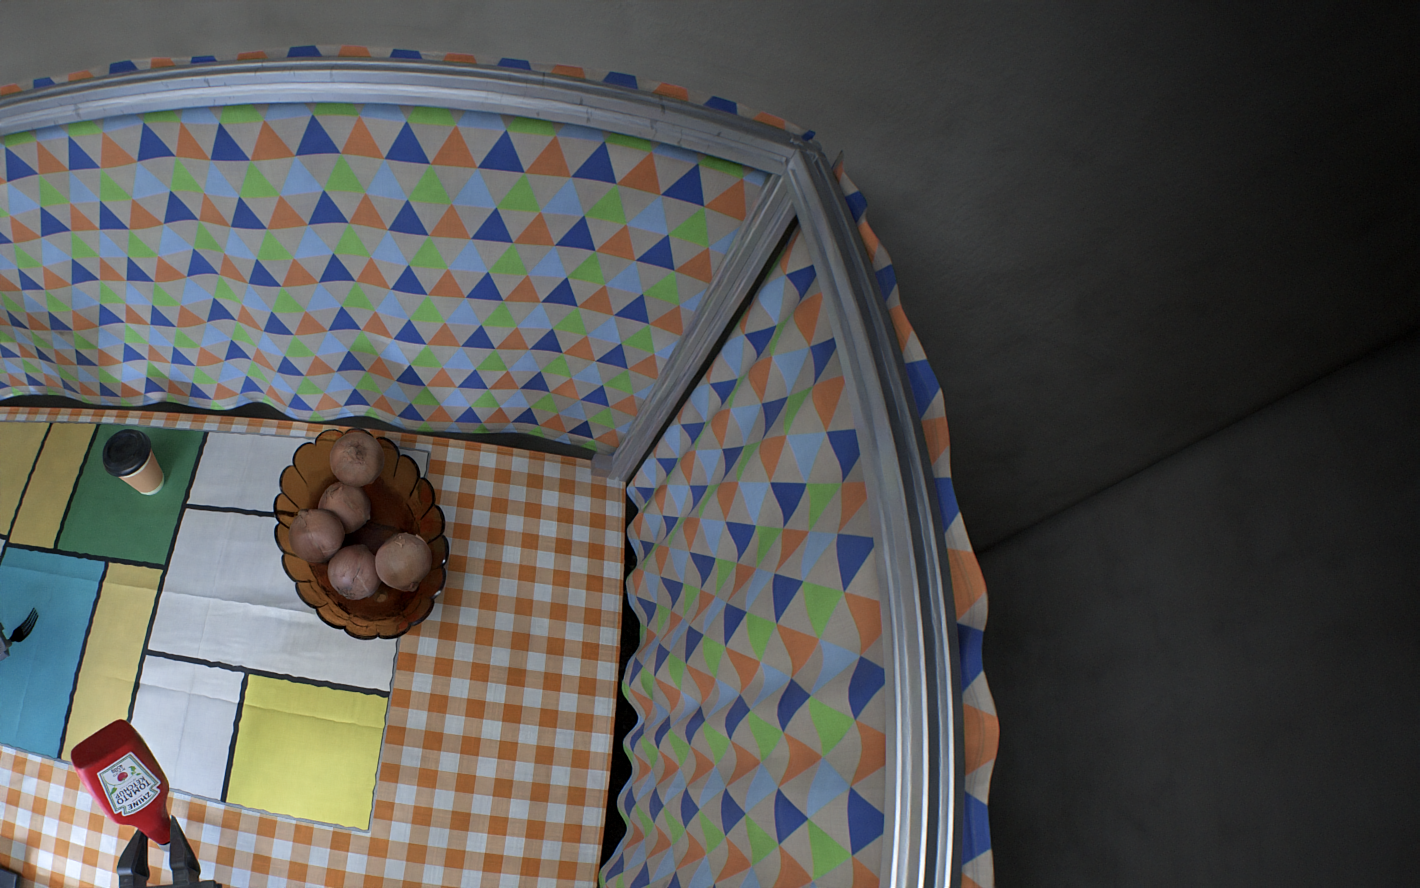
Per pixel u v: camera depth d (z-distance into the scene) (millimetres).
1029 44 306
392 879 745
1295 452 479
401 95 370
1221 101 246
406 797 777
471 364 765
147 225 565
